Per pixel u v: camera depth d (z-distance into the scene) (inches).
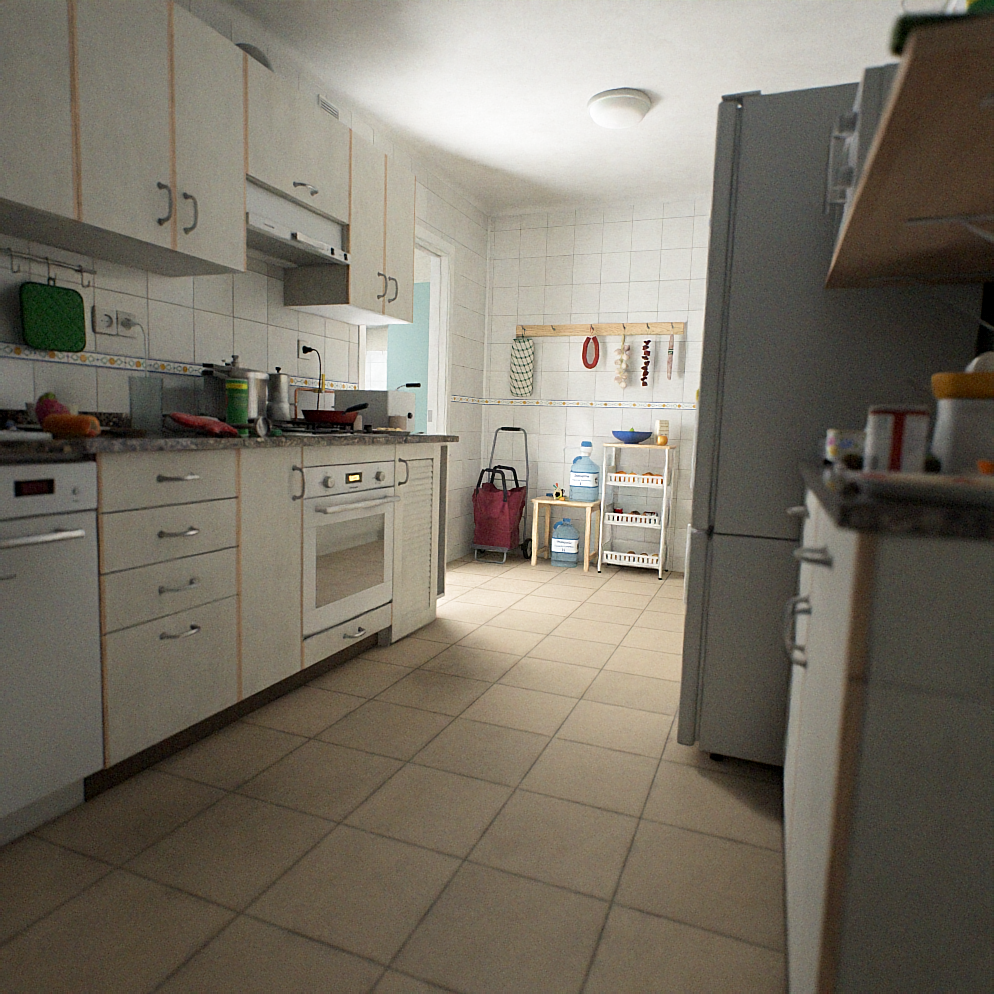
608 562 178.20
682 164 156.01
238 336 107.66
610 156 152.83
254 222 90.34
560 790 71.54
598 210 183.21
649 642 122.08
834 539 36.49
